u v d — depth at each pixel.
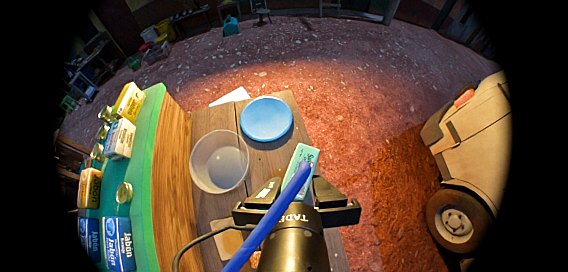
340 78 1.623
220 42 2.046
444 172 0.698
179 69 1.786
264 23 2.319
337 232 0.321
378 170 1.129
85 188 0.135
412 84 1.662
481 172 0.394
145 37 1.900
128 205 0.169
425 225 0.852
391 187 1.053
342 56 1.839
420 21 3.231
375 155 1.191
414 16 3.074
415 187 1.030
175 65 1.837
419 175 1.081
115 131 0.191
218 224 0.326
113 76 1.994
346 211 0.138
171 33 2.140
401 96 1.534
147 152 0.227
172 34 2.171
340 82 1.588
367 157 1.186
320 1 2.237
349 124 1.337
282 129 0.449
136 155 0.215
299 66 1.707
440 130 0.706
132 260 0.118
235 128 0.460
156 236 0.178
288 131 0.455
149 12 1.742
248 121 0.462
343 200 0.148
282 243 0.089
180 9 2.025
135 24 1.803
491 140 0.332
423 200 0.964
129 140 0.218
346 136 1.282
